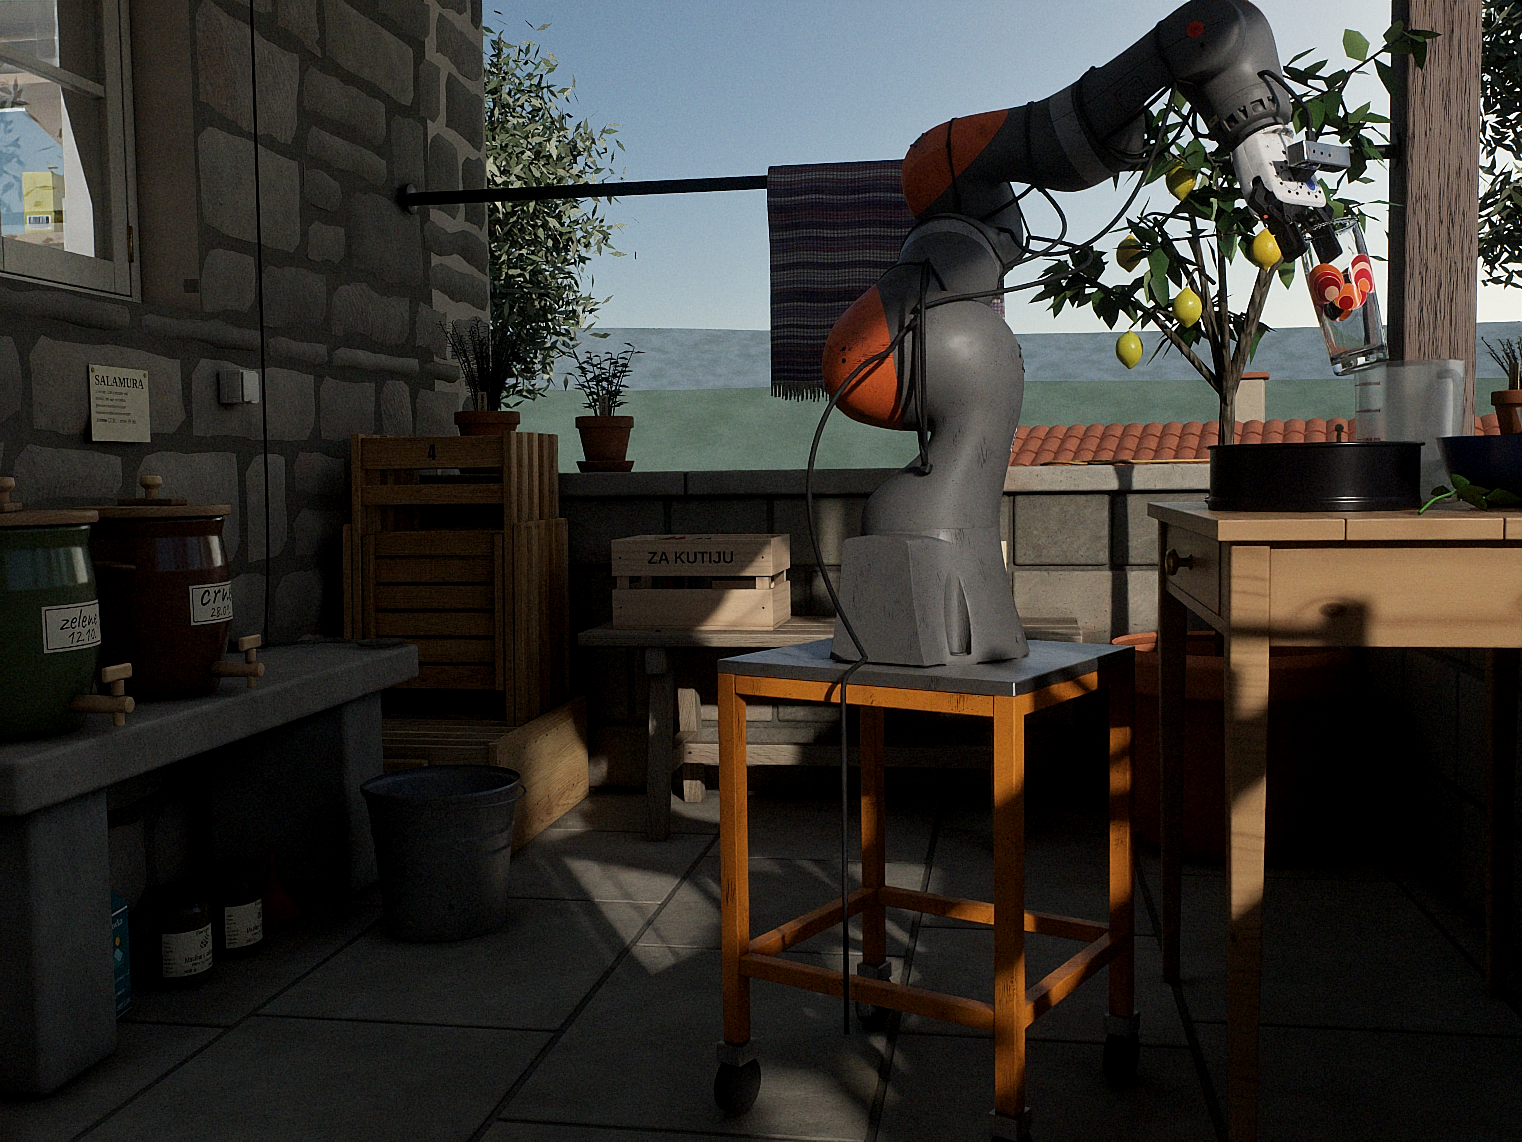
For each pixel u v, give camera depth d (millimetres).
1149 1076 1893
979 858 2964
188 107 2826
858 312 1765
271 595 3120
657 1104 1830
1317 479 1663
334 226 3413
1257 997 1516
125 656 2174
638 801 3524
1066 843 3073
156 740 2027
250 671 2241
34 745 1849
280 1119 1803
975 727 3467
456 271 4158
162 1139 1752
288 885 2748
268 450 3109
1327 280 1721
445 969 2342
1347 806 3334
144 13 2829
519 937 2499
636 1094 1860
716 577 3551
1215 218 2779
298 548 3233
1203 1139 1714
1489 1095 1822
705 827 3256
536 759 3201
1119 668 1804
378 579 3306
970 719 3459
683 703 3447
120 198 2802
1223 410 2959
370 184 3607
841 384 1614
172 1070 1967
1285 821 2850
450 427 4084
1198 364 2973
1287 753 2806
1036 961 2341
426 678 3291
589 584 3606
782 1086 1878
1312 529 1457
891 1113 1795
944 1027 2069
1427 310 3315
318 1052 2011
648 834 3140
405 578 3294
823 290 3566
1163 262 2787
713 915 2608
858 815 3349
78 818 1928
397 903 2485
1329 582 1479
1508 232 6331
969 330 1699
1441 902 2624
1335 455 1656
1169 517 1919
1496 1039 1998
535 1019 2122
